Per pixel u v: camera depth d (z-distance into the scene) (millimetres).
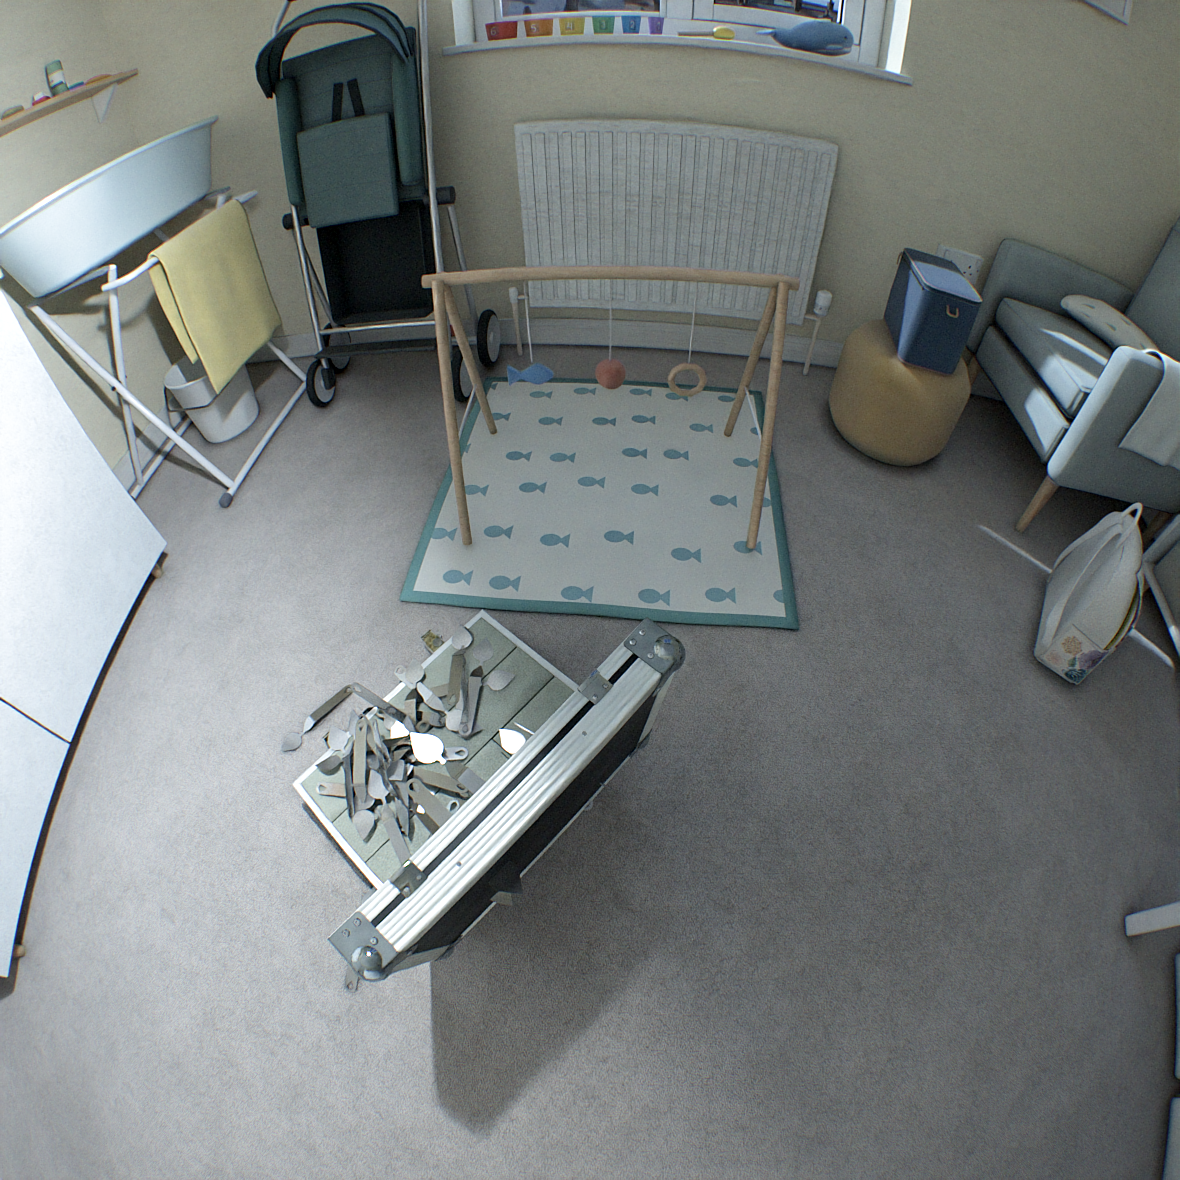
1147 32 408
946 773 864
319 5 754
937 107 870
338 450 1391
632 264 1340
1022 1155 425
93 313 1069
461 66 950
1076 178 875
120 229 751
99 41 608
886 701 954
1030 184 950
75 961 617
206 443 1464
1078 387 891
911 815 826
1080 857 733
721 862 806
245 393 1421
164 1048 563
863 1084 573
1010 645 1011
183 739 913
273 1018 634
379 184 1020
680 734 934
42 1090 425
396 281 1353
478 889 513
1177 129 586
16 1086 403
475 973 708
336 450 1392
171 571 1165
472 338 1527
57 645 792
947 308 946
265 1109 536
